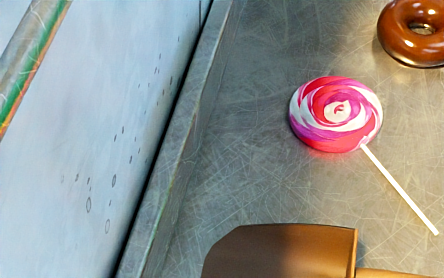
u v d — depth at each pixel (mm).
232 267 670
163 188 636
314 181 726
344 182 726
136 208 638
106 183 535
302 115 759
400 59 808
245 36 836
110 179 544
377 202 713
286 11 859
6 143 357
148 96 605
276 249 672
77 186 473
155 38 592
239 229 672
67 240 474
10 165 367
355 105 768
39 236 424
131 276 588
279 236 669
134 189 619
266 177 728
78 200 481
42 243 431
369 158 743
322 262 669
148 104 610
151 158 657
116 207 574
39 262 432
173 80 684
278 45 829
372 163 739
